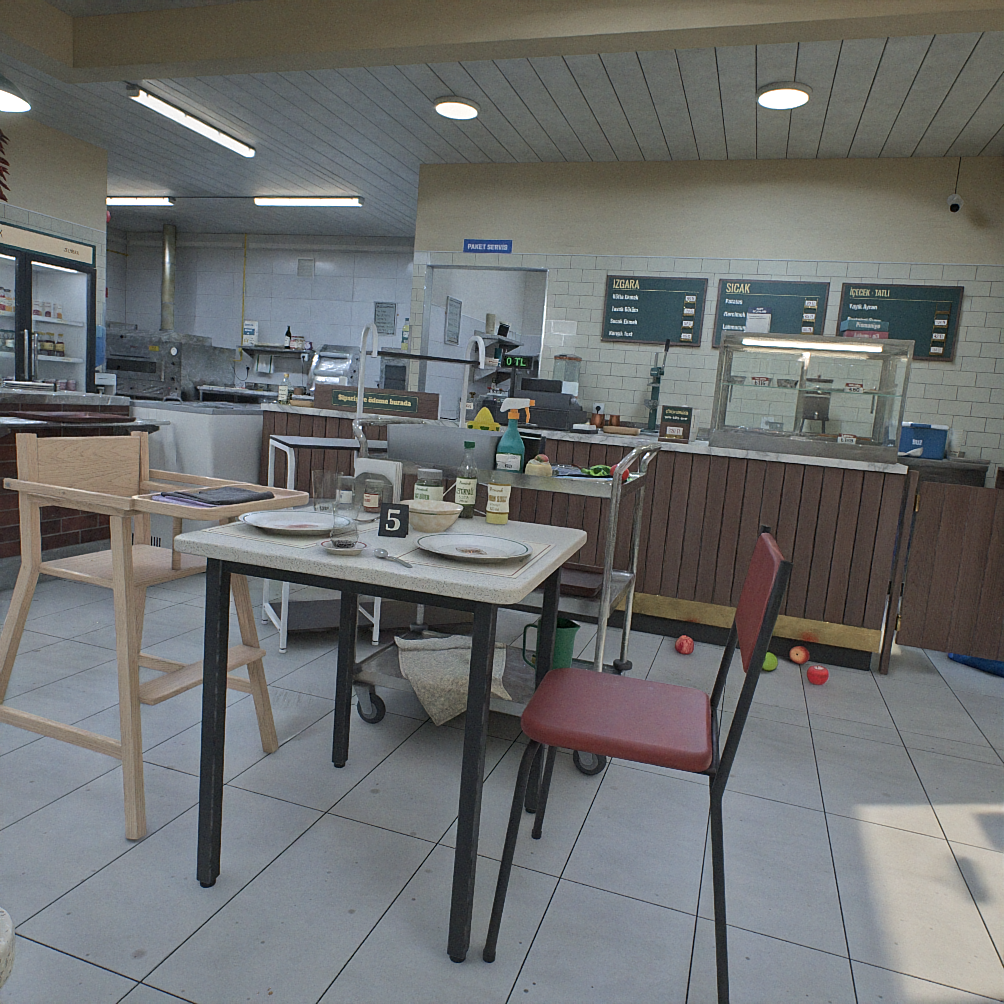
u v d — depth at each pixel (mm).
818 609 3337
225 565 1480
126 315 10621
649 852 1829
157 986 1309
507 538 1602
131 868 1611
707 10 3095
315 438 3211
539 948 1477
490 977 1393
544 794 1824
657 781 2182
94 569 1845
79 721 2248
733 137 5011
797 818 2044
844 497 3259
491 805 1979
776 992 1416
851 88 4137
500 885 1411
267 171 6802
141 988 1302
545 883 1678
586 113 4812
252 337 9779
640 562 3563
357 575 1334
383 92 4752
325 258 9568
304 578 1433
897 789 2257
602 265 5806
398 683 2333
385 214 8100
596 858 1787
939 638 3235
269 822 1819
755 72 4050
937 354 5133
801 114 4543
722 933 1317
